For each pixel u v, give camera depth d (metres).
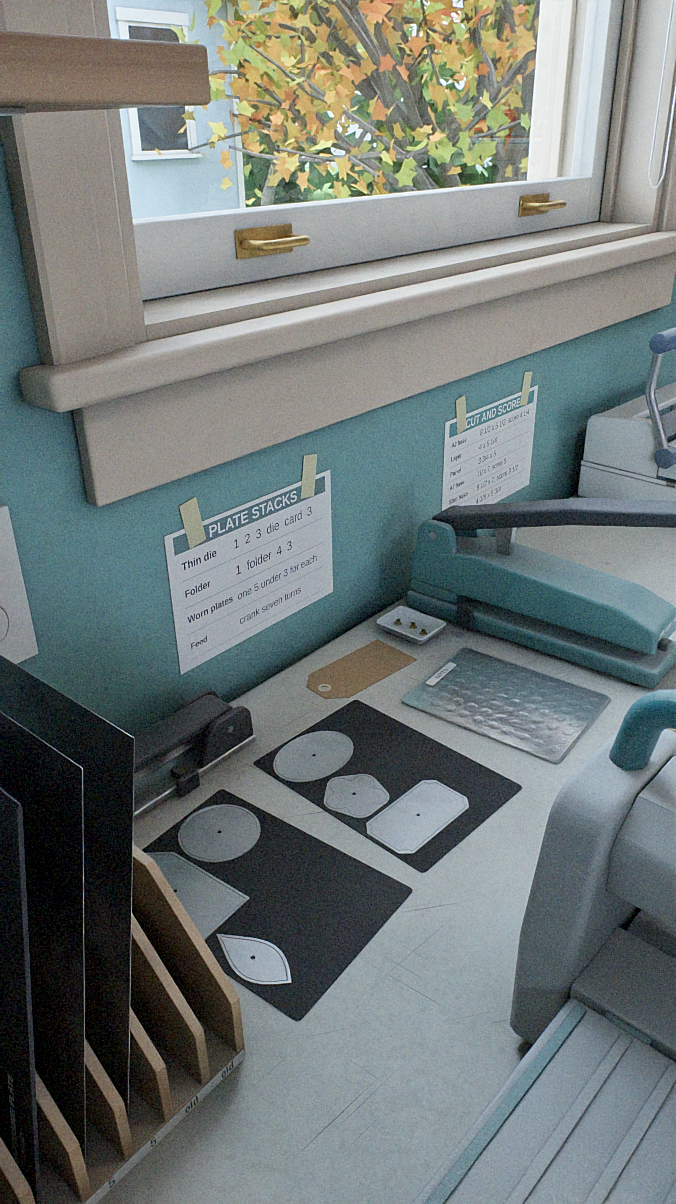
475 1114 0.459
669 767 0.445
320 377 0.761
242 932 0.564
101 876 0.400
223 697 0.814
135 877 0.482
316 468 0.817
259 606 0.812
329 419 0.787
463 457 1.007
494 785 0.686
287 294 0.733
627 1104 0.392
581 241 1.066
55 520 0.618
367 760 0.715
